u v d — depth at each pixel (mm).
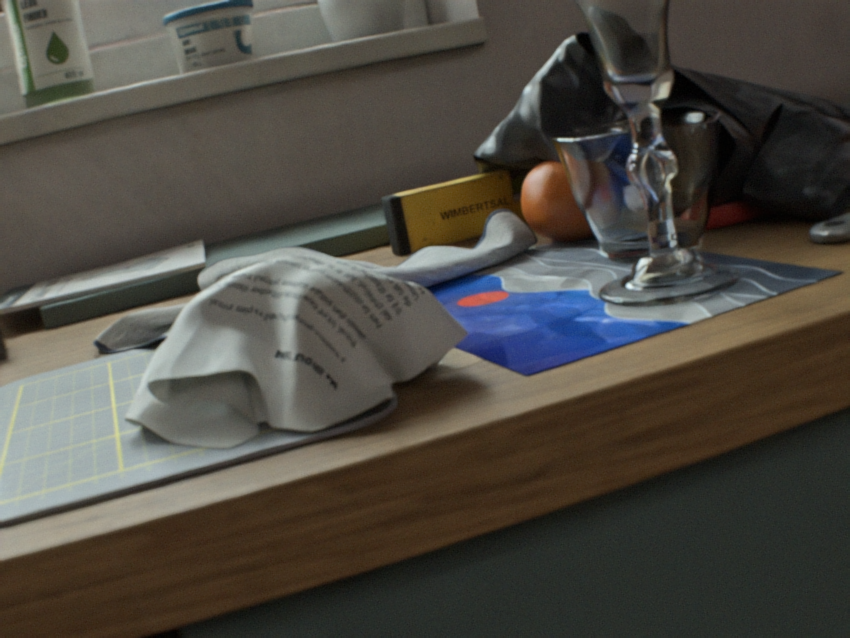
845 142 580
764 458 442
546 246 653
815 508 456
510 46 983
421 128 971
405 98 962
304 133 940
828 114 678
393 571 399
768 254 516
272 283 417
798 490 451
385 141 964
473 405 378
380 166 966
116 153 895
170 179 913
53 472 387
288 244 786
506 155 674
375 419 380
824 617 471
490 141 694
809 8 1074
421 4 1082
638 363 387
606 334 431
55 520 342
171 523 329
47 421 464
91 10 990
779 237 550
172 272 754
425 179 981
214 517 333
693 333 409
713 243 568
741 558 448
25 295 787
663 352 393
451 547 405
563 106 627
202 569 335
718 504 439
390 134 964
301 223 904
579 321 460
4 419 484
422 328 403
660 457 379
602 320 454
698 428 382
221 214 931
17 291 823
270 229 908
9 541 330
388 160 967
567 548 420
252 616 386
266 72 896
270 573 342
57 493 362
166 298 753
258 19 1036
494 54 980
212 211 928
